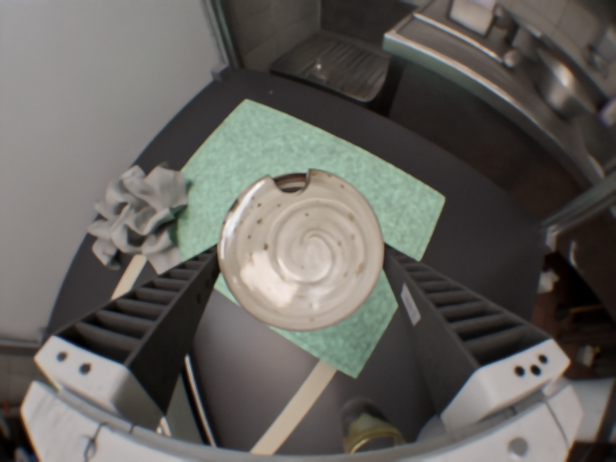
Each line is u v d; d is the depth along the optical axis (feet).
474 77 1.136
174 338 0.240
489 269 1.231
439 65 1.236
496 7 1.314
